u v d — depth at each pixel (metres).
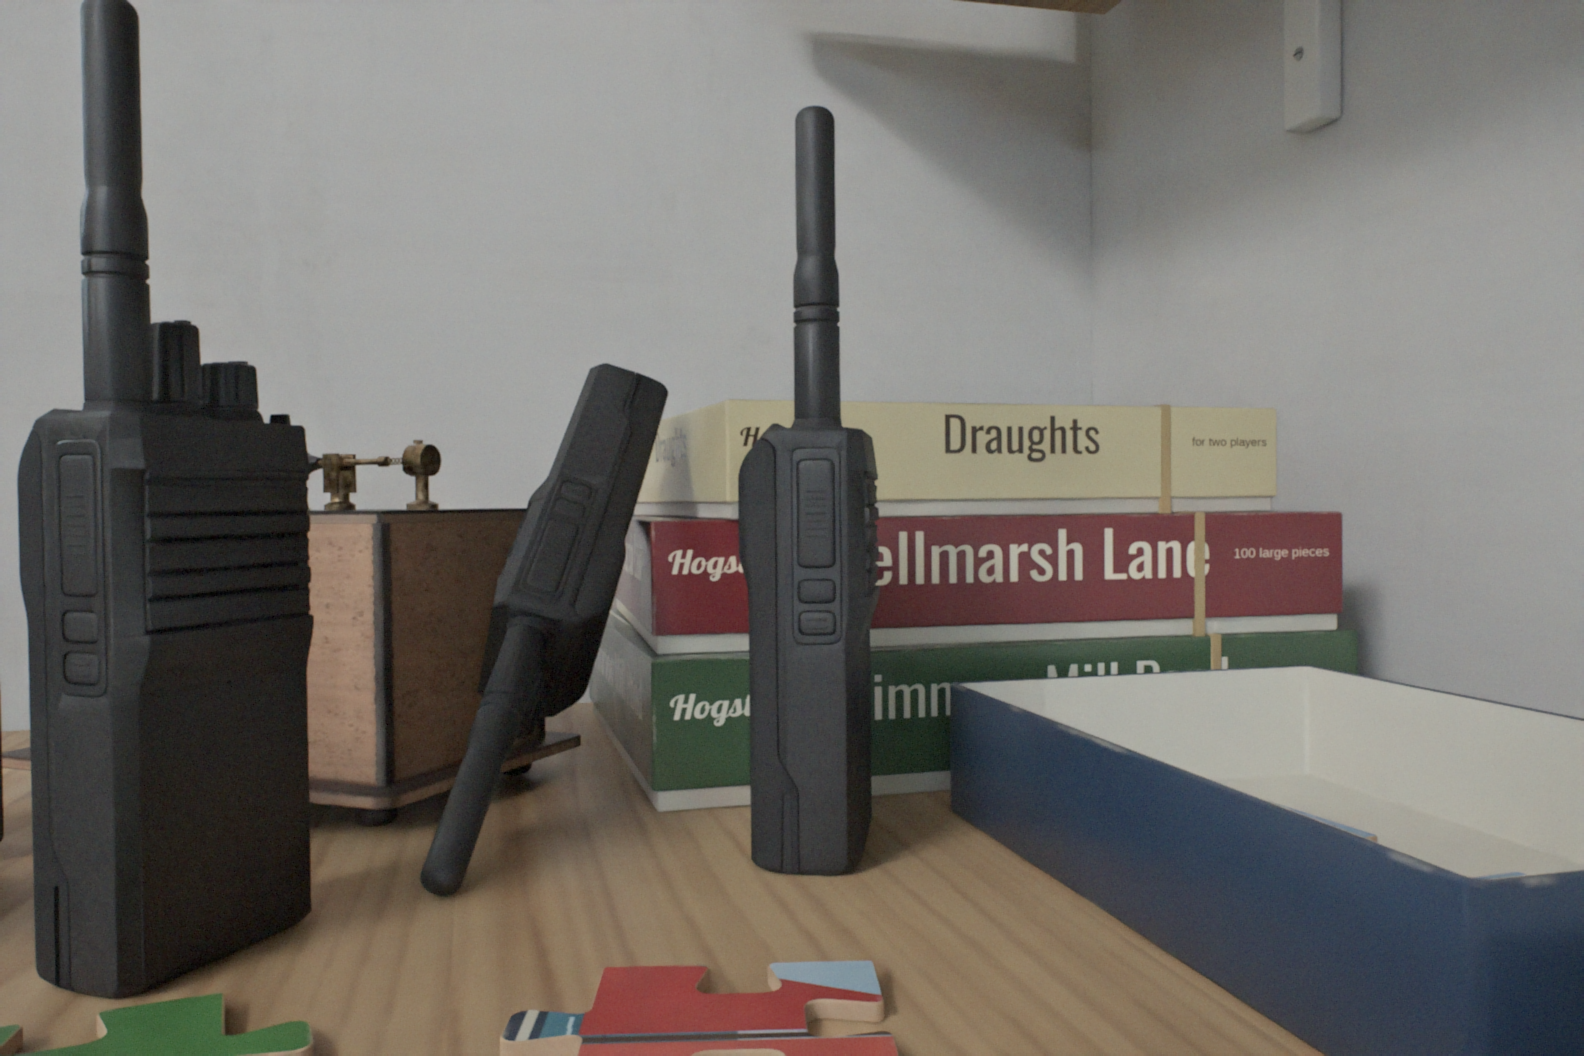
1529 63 0.432
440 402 0.651
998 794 0.363
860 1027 0.238
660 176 0.676
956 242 0.719
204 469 0.266
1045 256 0.733
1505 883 0.190
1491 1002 0.189
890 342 0.710
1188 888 0.265
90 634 0.252
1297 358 0.556
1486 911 0.189
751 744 0.337
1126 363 0.703
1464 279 0.461
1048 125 0.732
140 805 0.254
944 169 0.716
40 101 0.602
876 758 0.421
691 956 0.276
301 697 0.296
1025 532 0.440
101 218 0.255
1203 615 0.454
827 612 0.331
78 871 0.256
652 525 0.412
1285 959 0.234
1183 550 0.453
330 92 0.634
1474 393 0.458
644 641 0.456
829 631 0.331
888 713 0.422
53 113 0.604
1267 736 0.428
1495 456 0.449
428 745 0.405
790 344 0.696
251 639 0.278
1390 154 0.498
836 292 0.336
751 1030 0.228
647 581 0.426
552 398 0.665
